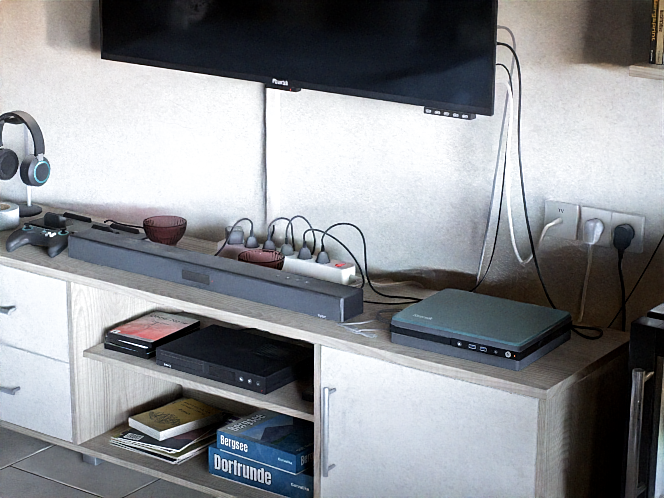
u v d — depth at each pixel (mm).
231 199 4186
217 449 3845
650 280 3555
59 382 4028
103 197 4446
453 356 3381
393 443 3473
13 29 4499
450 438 3384
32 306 4023
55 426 4073
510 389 3272
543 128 3623
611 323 3615
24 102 4538
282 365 3781
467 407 3342
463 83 3583
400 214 3895
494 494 3352
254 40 3887
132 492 3952
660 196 3497
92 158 4436
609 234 3575
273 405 3683
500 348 3315
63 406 4040
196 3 3961
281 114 4033
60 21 4391
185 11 3988
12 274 4039
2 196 4674
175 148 4257
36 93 4503
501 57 3643
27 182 4342
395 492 3500
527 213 3571
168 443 3978
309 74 3816
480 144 3725
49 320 3999
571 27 3528
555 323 3417
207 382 3804
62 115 4465
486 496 3365
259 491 3798
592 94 3535
